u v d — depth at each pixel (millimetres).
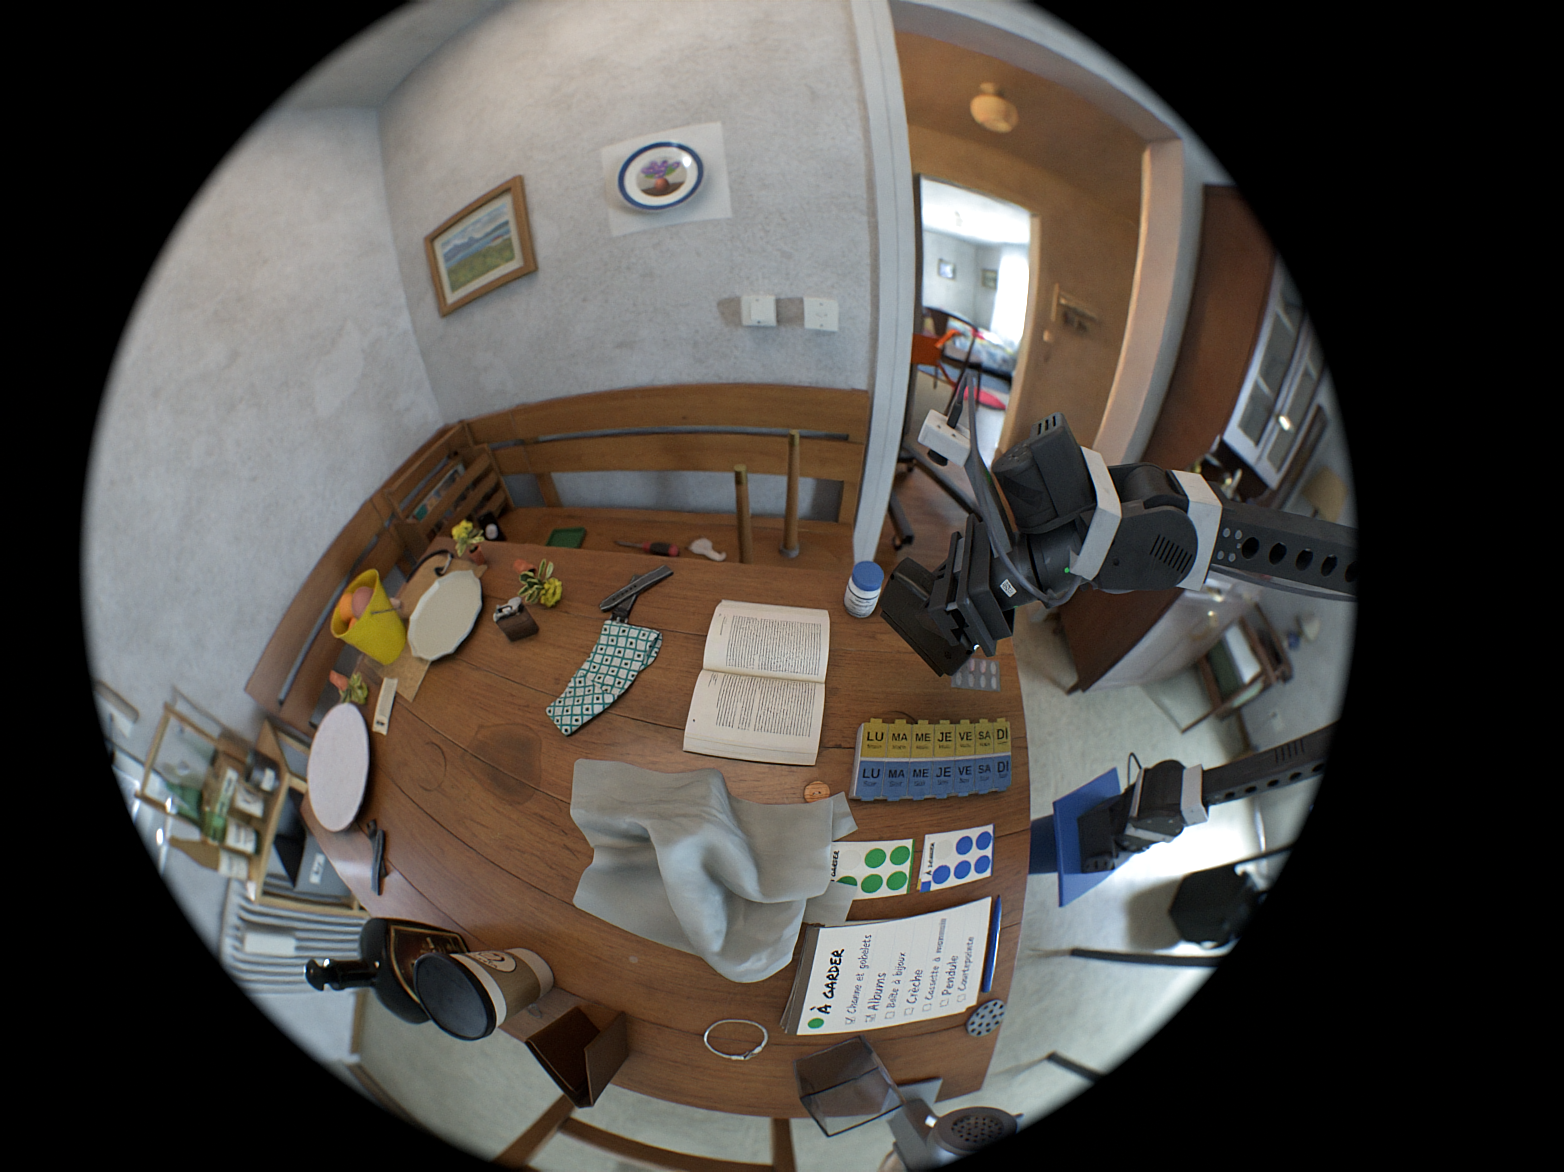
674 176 443
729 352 801
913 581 298
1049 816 286
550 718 414
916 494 1857
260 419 276
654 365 858
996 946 122
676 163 413
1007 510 1723
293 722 388
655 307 734
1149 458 479
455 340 811
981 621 221
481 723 402
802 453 916
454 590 571
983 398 3027
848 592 475
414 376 856
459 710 414
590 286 695
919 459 1842
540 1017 105
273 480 373
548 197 477
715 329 761
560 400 919
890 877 240
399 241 466
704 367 843
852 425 821
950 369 3760
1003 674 384
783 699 392
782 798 334
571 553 624
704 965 190
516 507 1272
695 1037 112
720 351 803
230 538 238
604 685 441
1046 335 1340
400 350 742
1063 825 213
